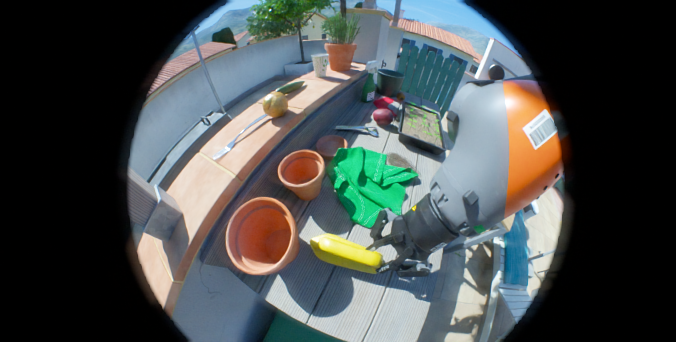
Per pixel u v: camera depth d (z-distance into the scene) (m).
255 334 0.527
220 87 1.953
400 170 0.431
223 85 1.992
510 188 0.075
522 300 0.419
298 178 0.395
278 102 0.316
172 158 0.367
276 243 0.314
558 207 1.357
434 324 0.750
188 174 0.252
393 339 0.208
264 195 0.356
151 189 0.129
